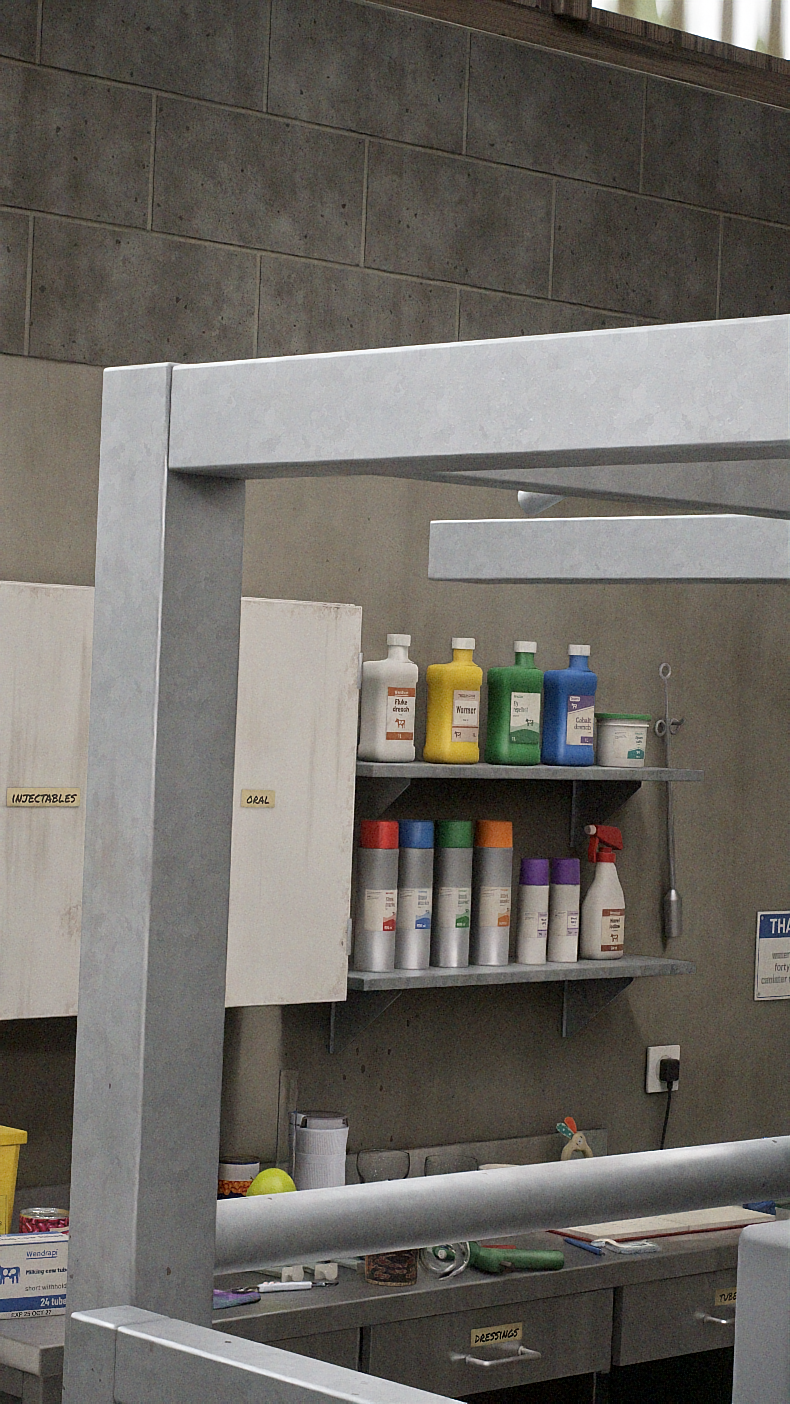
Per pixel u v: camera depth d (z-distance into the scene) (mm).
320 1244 1723
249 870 4476
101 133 4554
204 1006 1645
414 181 5005
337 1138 4733
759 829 5674
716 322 1330
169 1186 1632
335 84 4877
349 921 4613
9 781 4169
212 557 1639
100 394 4570
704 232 5510
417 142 5007
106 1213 1633
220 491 1641
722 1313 4741
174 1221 1635
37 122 4471
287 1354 1494
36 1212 4202
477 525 2943
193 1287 1645
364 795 4896
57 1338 3852
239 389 1571
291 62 4811
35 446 4490
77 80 4520
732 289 5569
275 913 4513
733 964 5634
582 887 5342
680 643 5503
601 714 5204
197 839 1638
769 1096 5719
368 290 4941
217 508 1640
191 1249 1644
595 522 2827
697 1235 4789
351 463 1507
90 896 1652
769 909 5702
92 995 1648
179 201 4662
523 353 1417
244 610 4452
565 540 2855
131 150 4594
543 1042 5286
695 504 1930
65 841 4239
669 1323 4655
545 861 5080
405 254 4996
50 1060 4544
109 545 1648
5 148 4433
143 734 1621
